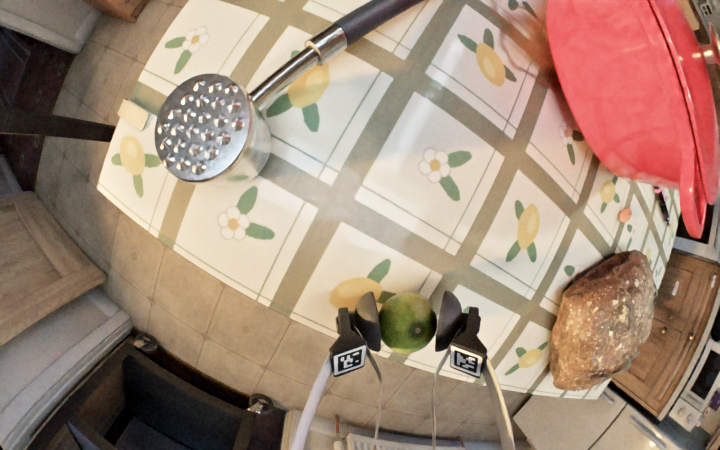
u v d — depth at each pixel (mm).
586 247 209
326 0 154
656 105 80
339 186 176
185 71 150
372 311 147
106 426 570
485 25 168
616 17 77
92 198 792
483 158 183
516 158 188
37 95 605
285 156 168
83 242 807
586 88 138
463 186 184
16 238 423
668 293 643
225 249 171
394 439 1079
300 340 982
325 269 181
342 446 854
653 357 571
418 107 173
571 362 175
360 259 182
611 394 685
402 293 172
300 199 172
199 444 810
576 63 135
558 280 208
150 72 146
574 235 205
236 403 999
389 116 173
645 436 321
